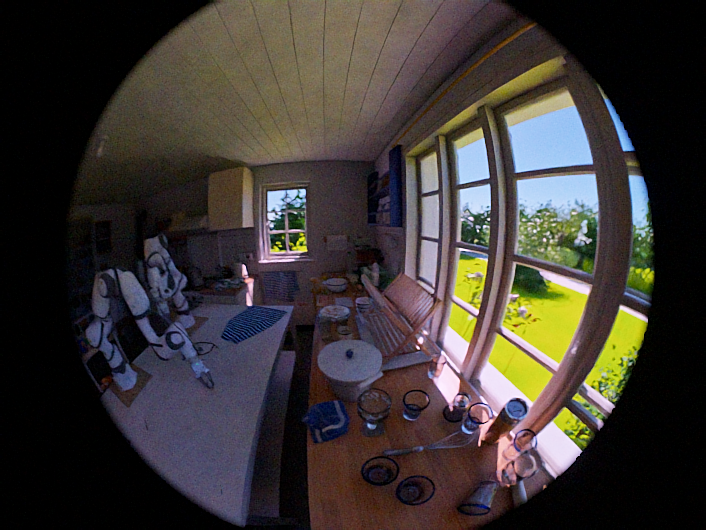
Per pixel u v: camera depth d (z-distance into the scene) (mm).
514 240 457
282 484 386
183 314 862
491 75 257
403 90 681
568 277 248
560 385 166
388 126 1137
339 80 613
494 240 500
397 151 1146
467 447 250
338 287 1493
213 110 585
